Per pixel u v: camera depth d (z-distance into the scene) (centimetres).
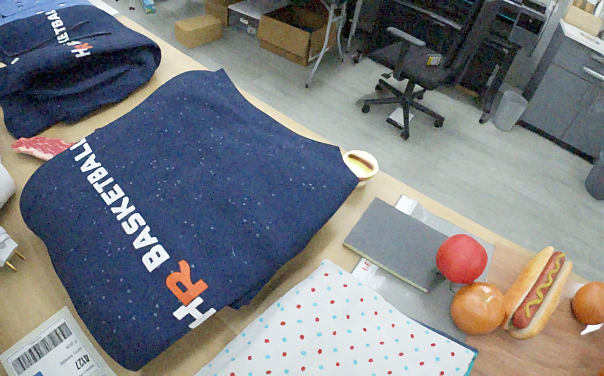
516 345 27.1
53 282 24.3
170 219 29.0
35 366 16.0
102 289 21.7
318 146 40.4
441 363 23.9
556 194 172.0
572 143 205.9
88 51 46.1
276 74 231.6
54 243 24.3
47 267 25.3
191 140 37.1
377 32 270.7
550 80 199.8
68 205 26.7
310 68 246.5
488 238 40.4
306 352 23.9
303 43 234.3
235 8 267.2
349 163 43.7
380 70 262.9
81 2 82.5
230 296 25.0
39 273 24.3
